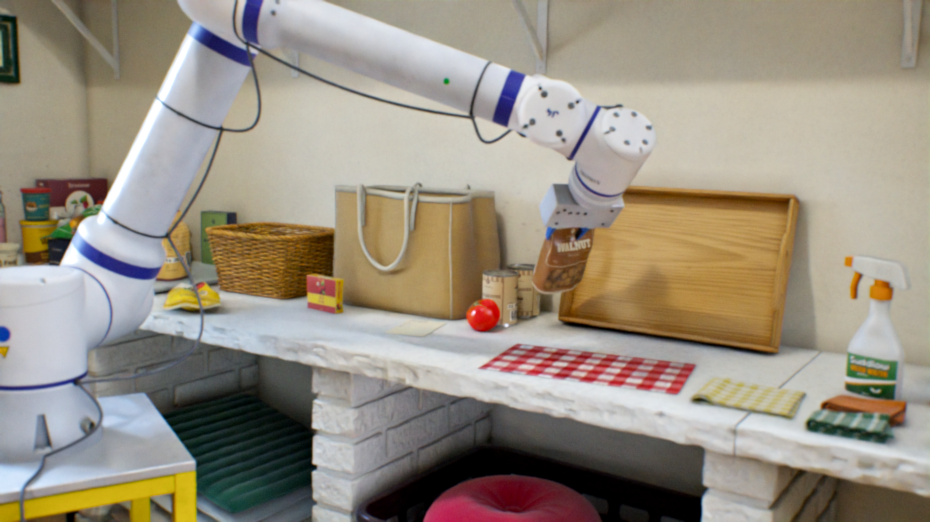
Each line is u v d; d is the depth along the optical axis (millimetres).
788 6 1730
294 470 2150
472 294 1989
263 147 2512
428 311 1966
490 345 1737
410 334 1809
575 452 2081
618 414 1400
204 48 1534
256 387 2628
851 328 1731
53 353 1445
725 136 1820
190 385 2404
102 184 2854
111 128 2857
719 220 1825
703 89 1833
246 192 2567
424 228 1949
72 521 2470
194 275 2347
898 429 1300
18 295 1410
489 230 2028
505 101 1370
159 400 2325
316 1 1403
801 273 1769
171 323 1945
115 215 1594
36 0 2743
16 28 2683
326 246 2206
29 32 2734
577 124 1338
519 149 2077
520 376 1526
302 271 2159
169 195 1603
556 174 2032
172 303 1955
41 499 1342
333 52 1396
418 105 2215
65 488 1355
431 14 2166
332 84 1452
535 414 2128
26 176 2768
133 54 2762
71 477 1373
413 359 1620
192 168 1610
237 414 2331
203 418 2259
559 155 2023
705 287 1818
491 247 2043
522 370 1557
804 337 1779
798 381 1538
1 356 1422
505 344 1748
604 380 1507
